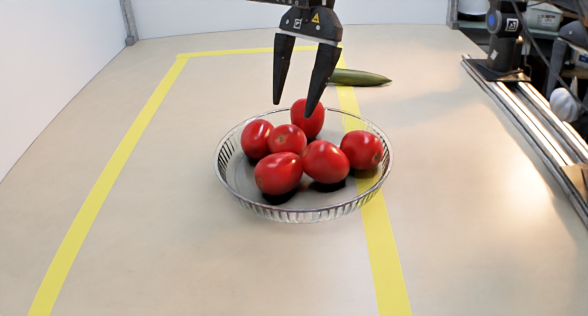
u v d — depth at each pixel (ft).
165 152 2.287
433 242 1.585
